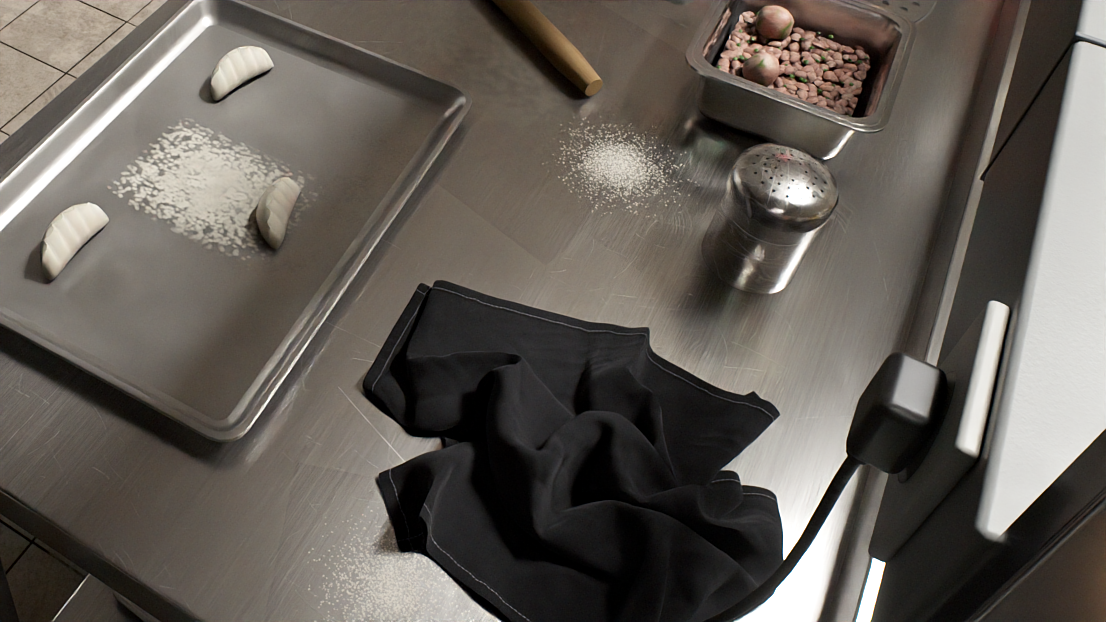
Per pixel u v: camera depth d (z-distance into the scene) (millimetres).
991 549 379
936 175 951
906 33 977
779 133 950
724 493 733
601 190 927
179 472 738
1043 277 465
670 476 713
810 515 731
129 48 1034
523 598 684
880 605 458
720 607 681
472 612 680
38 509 718
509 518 718
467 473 728
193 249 869
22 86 2272
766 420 765
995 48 1043
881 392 463
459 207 909
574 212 909
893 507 466
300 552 703
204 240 875
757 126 958
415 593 687
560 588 688
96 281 844
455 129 947
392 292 847
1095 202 496
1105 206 494
